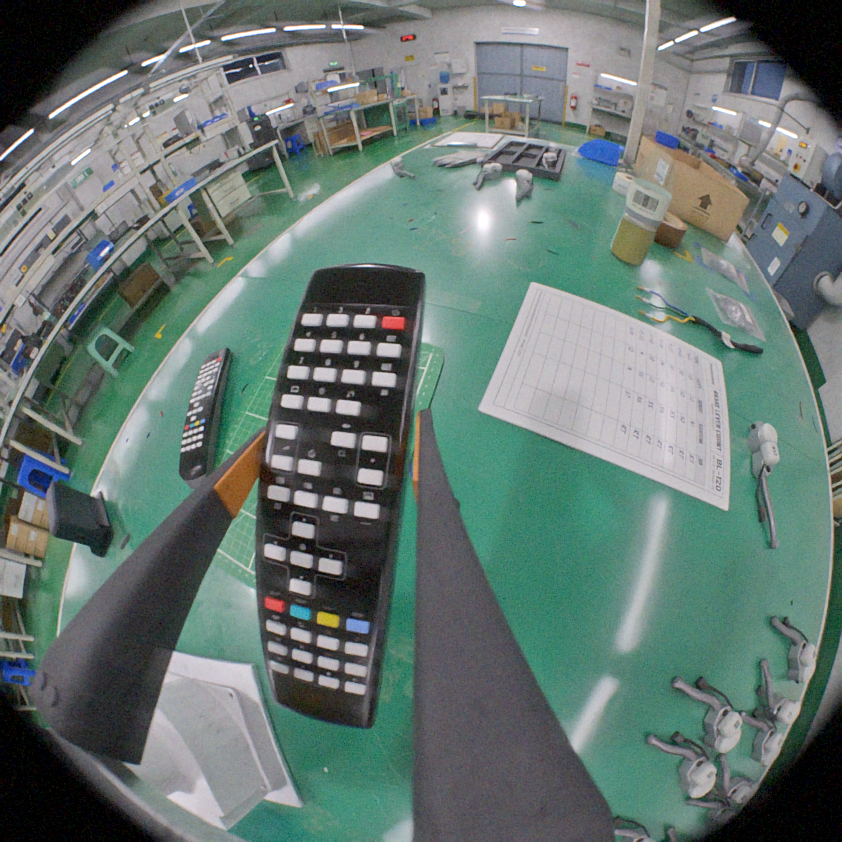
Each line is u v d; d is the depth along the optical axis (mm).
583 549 206
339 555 79
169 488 267
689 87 1856
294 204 2563
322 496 82
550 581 199
